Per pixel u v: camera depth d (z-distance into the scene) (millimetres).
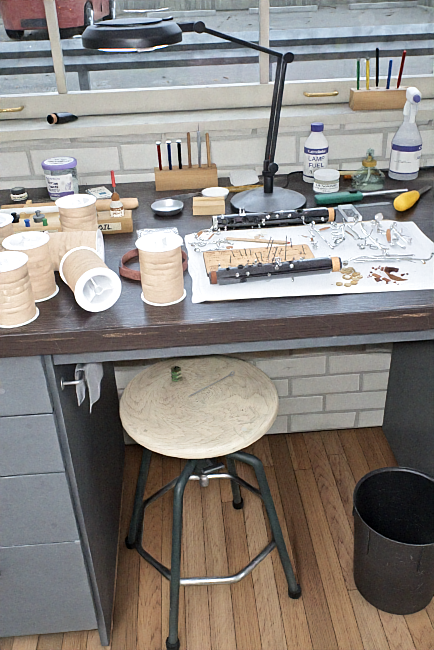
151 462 1970
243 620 1492
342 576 1588
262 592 1556
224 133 1561
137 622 1498
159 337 978
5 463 1125
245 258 1141
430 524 1550
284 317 978
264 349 1077
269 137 1336
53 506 1186
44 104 1588
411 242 1173
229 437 1221
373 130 1585
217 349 1070
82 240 1100
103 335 969
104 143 1554
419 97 1404
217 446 1202
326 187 1455
